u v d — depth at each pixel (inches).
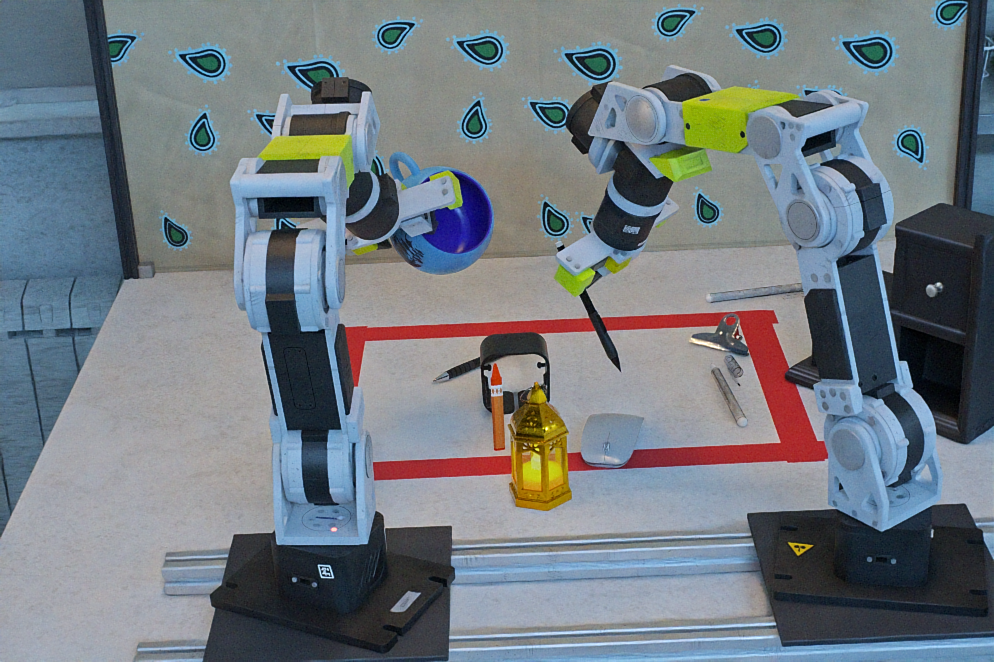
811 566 57.68
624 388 74.32
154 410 74.37
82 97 106.22
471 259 66.52
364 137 56.27
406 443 70.63
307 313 50.01
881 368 55.49
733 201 87.30
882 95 84.92
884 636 54.42
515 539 61.21
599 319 66.89
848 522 55.94
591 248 62.91
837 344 54.71
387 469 68.68
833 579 56.90
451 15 83.00
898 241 68.38
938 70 84.38
